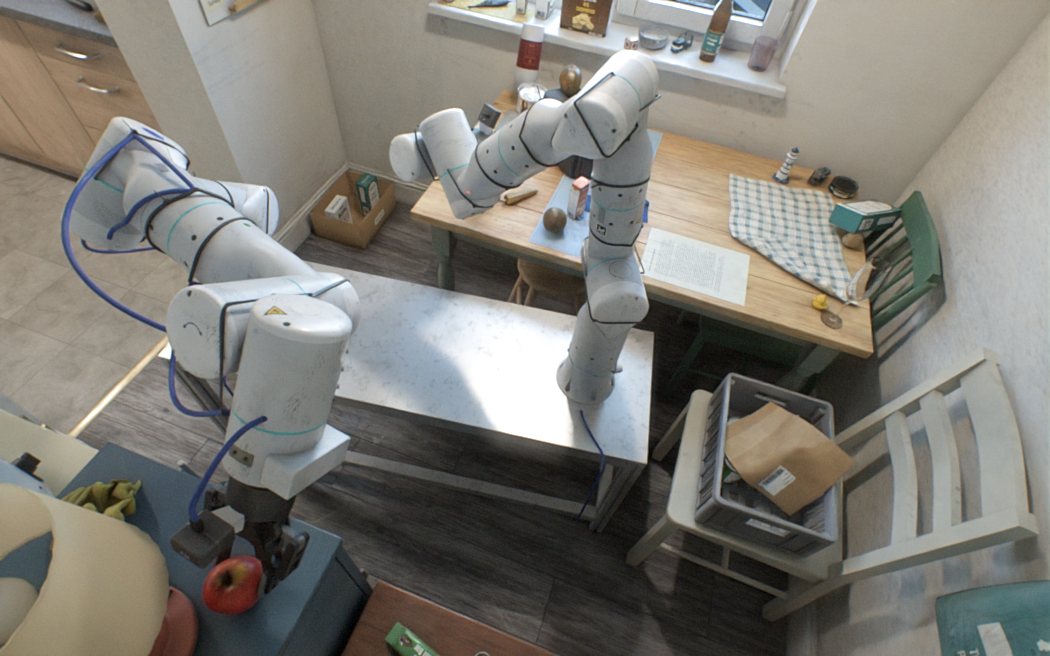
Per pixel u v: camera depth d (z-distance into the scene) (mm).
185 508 722
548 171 1713
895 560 1097
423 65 2082
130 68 1753
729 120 1839
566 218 1492
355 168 2611
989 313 1221
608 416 1347
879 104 1648
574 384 1342
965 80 1528
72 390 1909
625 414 1355
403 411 1318
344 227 2370
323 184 2492
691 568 1699
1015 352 1109
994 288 1231
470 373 1394
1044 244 1126
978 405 1081
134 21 1599
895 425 1281
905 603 1185
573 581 1648
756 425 1400
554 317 1533
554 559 1683
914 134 1677
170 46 1624
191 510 515
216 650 626
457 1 1888
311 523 1693
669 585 1663
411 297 1538
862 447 1558
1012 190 1280
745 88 1708
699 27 1789
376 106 2307
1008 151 1342
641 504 1815
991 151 1410
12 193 2500
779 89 1678
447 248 1664
